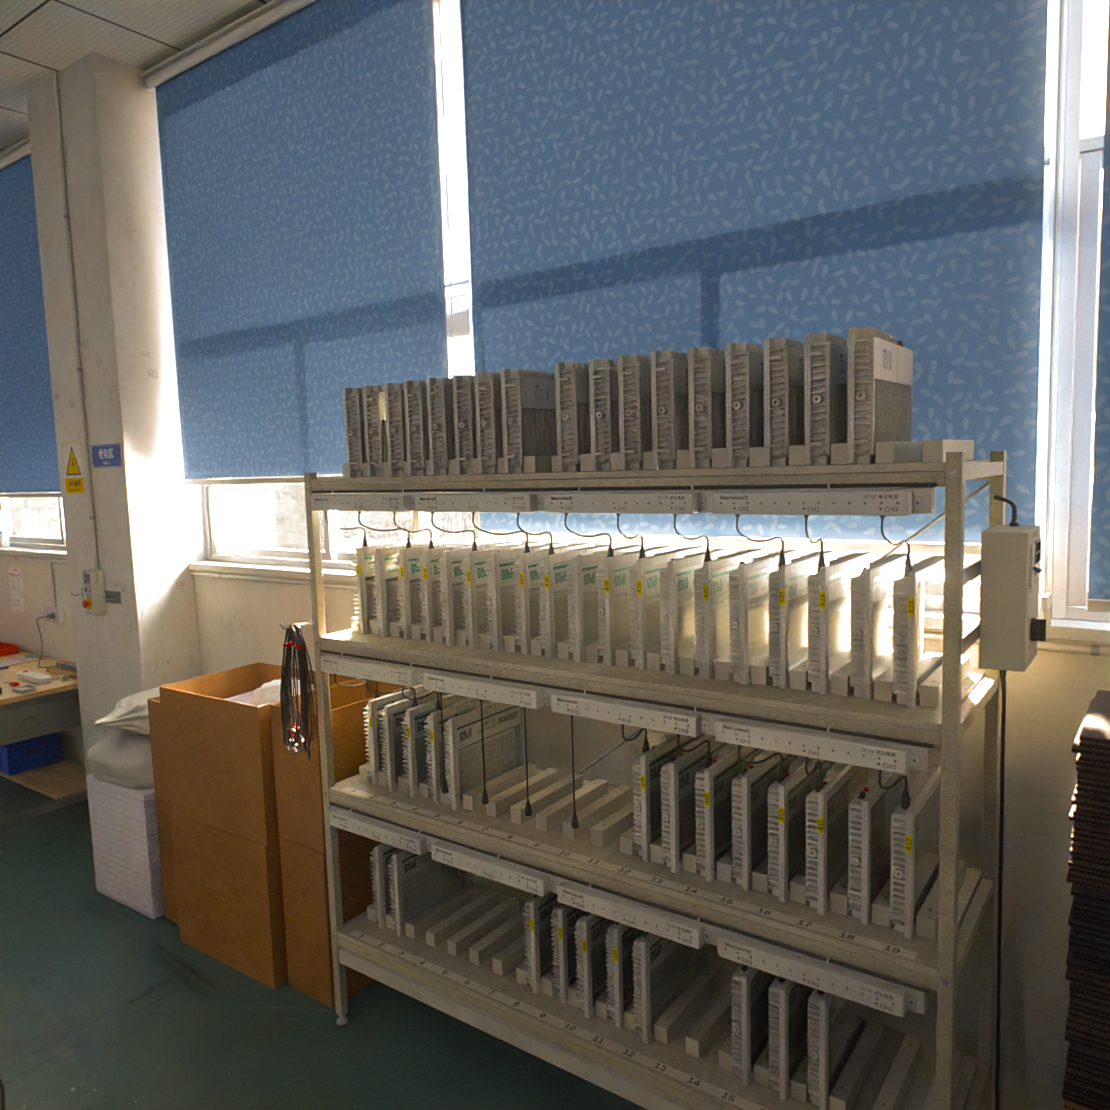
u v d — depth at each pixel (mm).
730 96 2330
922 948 1772
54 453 4828
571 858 2228
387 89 3066
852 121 2152
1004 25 1941
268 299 3578
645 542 2621
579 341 2695
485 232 2871
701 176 2402
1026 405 1990
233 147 3614
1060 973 2117
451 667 2400
